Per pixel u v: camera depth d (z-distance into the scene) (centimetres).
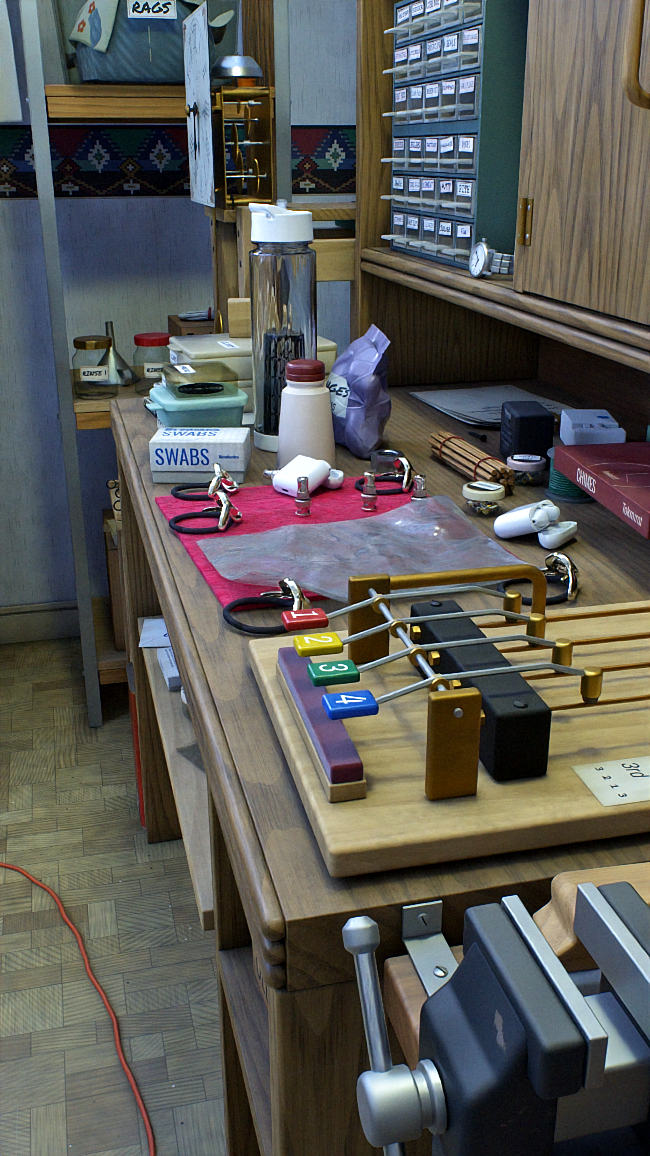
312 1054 48.5
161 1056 126.4
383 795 50.7
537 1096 32.6
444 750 49.3
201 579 82.0
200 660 69.3
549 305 89.1
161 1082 122.9
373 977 35.2
